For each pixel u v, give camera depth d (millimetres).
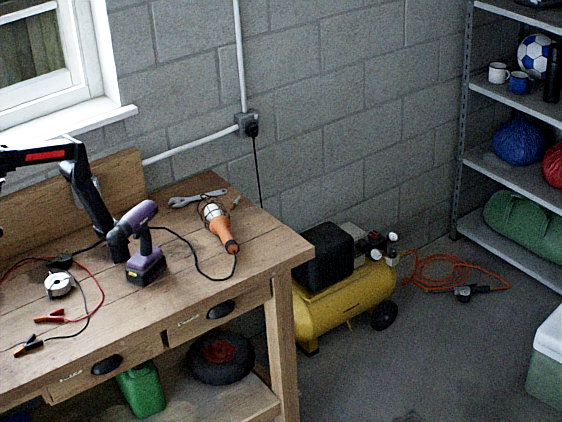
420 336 3112
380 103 3000
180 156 2502
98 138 2267
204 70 2401
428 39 3004
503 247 3454
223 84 2474
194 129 2487
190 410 2520
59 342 1864
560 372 2597
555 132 3435
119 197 2361
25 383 1740
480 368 2925
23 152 1744
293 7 2503
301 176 2906
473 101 3387
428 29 2974
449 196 3609
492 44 3289
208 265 2125
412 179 3361
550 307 3212
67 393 1916
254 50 2488
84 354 1824
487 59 3315
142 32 2192
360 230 2920
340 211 3149
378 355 3030
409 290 3378
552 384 2657
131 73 2237
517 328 3112
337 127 2906
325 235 2832
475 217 3682
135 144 2365
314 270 2768
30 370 1775
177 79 2352
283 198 2900
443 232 3721
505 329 3112
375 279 3007
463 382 2866
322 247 2770
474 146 3554
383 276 3027
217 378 2569
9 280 2100
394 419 2728
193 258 2158
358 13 2700
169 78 2331
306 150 2858
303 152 2853
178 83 2361
